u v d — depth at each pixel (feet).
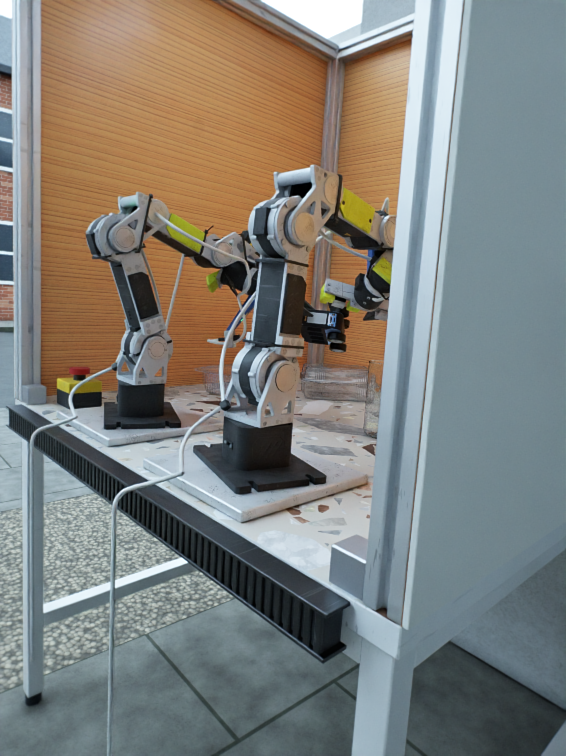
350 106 5.182
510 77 1.268
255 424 2.199
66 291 3.777
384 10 5.239
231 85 4.483
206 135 4.385
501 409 1.502
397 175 4.818
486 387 1.416
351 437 3.165
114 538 2.068
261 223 2.176
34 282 3.499
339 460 2.687
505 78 1.252
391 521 1.364
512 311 1.461
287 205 2.151
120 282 2.973
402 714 1.460
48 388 3.787
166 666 4.395
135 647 4.604
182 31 4.107
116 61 3.791
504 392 1.500
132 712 3.894
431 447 1.258
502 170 1.306
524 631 4.407
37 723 3.742
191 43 4.174
